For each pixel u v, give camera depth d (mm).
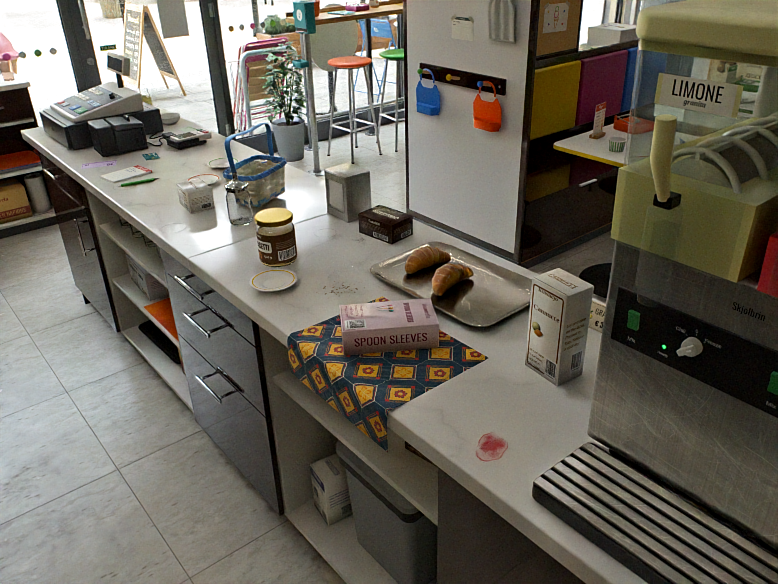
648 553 921
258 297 1645
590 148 3172
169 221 2077
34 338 3239
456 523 1279
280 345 1829
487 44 3291
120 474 2425
